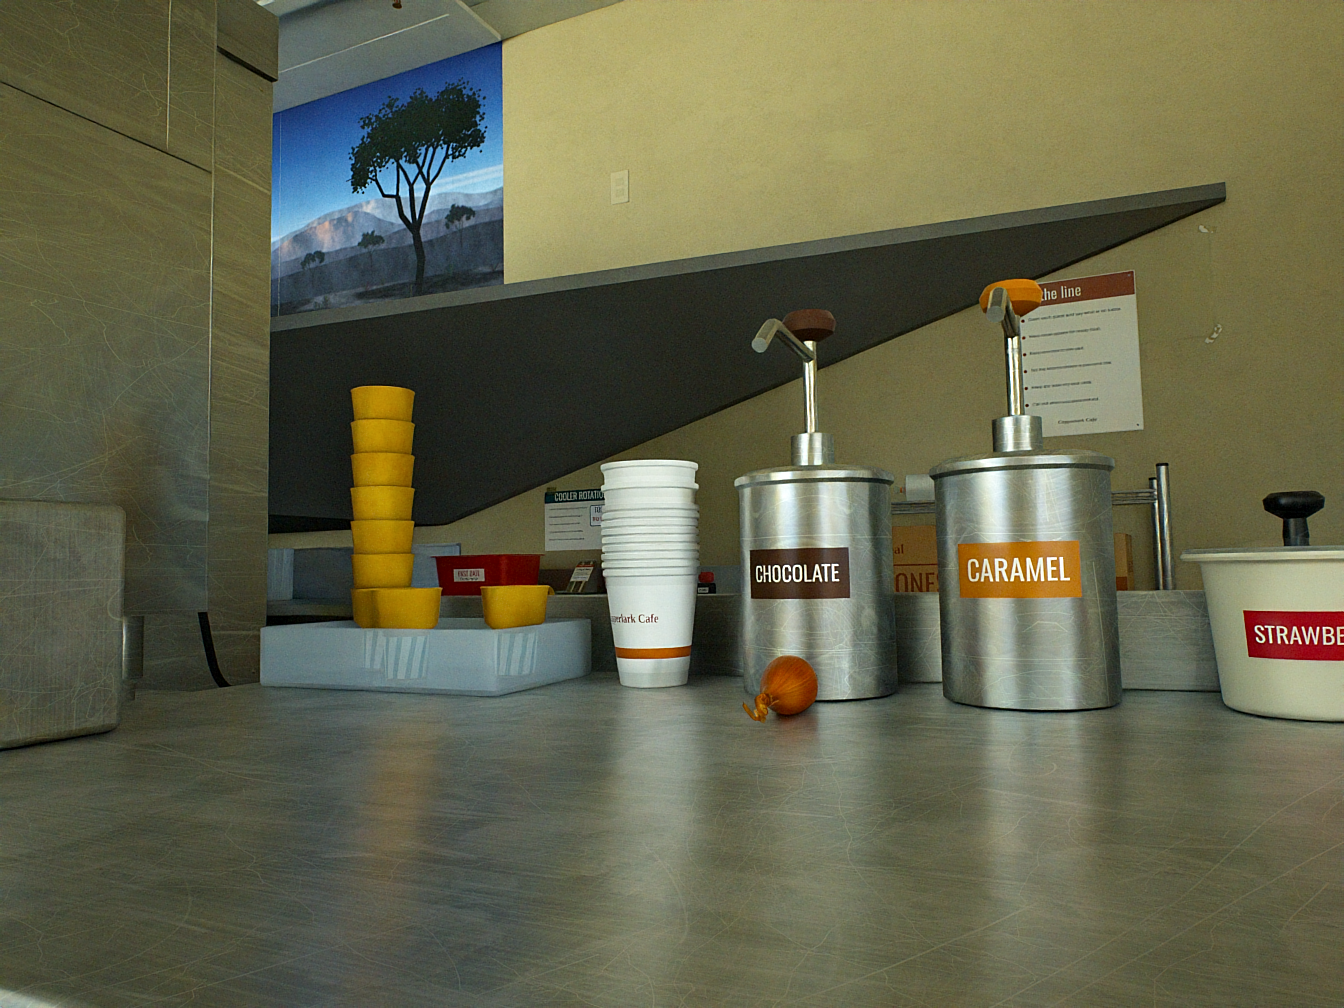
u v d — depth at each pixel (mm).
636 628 717
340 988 207
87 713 547
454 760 457
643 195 3185
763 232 2985
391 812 359
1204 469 2413
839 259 2461
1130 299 2508
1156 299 2484
